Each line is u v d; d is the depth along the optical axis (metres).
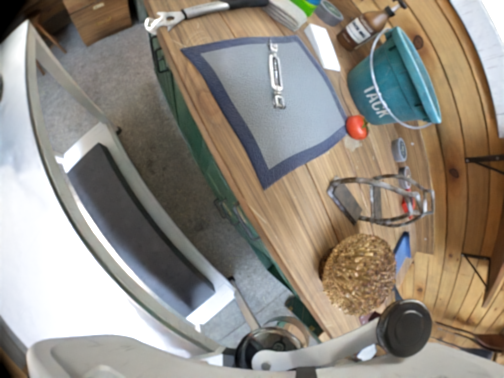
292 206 0.263
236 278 1.117
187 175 0.964
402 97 0.241
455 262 0.460
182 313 0.653
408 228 0.535
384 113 0.307
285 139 0.255
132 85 0.726
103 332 0.123
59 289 0.093
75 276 0.115
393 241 0.458
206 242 1.023
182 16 0.150
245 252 1.152
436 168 0.424
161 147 0.875
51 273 0.089
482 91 0.174
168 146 0.897
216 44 0.192
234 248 1.114
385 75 0.238
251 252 1.173
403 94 0.234
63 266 0.105
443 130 0.343
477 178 0.297
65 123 0.491
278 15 0.230
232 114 0.213
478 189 0.304
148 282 0.587
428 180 0.454
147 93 0.790
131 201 0.565
